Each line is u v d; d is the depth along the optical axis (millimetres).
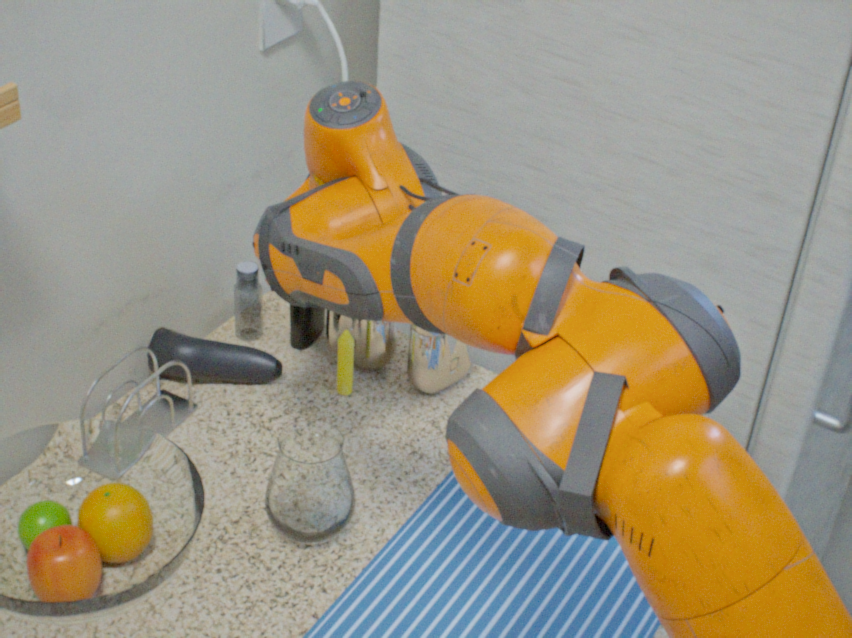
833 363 1485
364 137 1194
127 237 1413
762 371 1487
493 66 1491
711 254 1449
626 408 857
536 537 1343
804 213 1362
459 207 969
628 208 1481
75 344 1404
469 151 1570
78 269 1363
